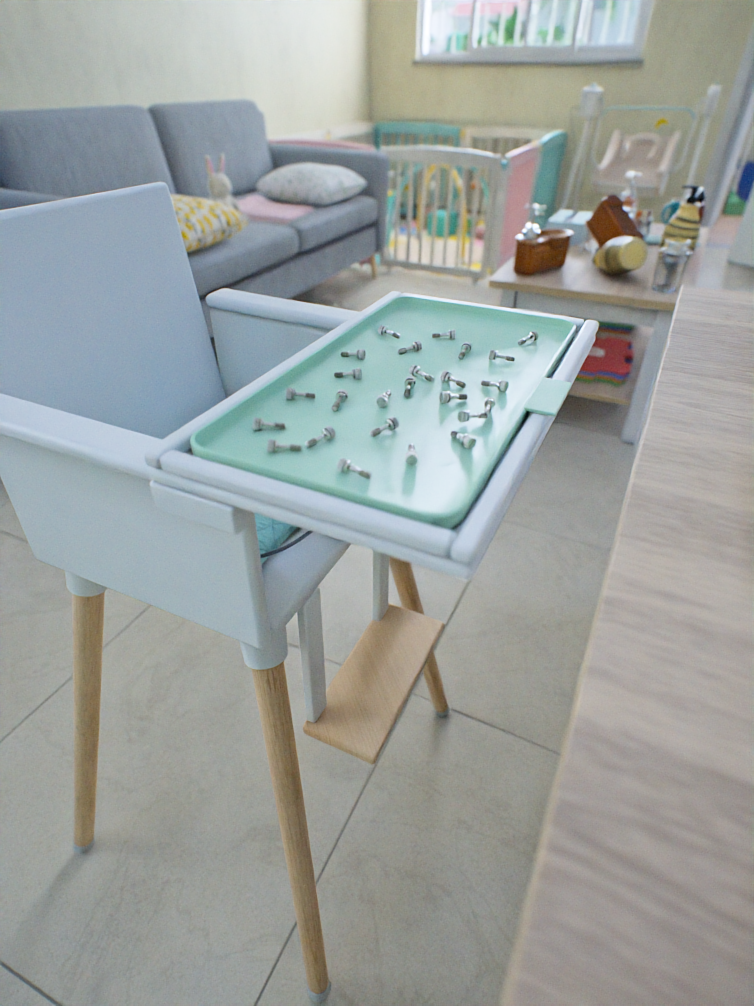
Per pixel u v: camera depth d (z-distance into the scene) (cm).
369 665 75.1
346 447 42.2
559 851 20.9
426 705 111.9
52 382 59.5
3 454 53.9
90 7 238.4
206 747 104.7
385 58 419.7
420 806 96.8
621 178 338.3
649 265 191.1
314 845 92.0
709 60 351.5
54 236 57.8
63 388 60.6
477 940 82.6
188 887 87.4
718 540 34.6
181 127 260.5
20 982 79.1
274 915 84.7
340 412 46.5
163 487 40.9
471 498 35.6
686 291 72.6
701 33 347.4
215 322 76.5
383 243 321.6
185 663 119.2
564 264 188.2
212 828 93.9
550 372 51.5
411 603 88.8
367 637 78.8
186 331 74.0
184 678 116.3
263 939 82.5
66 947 81.9
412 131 429.5
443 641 124.3
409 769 101.8
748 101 362.7
